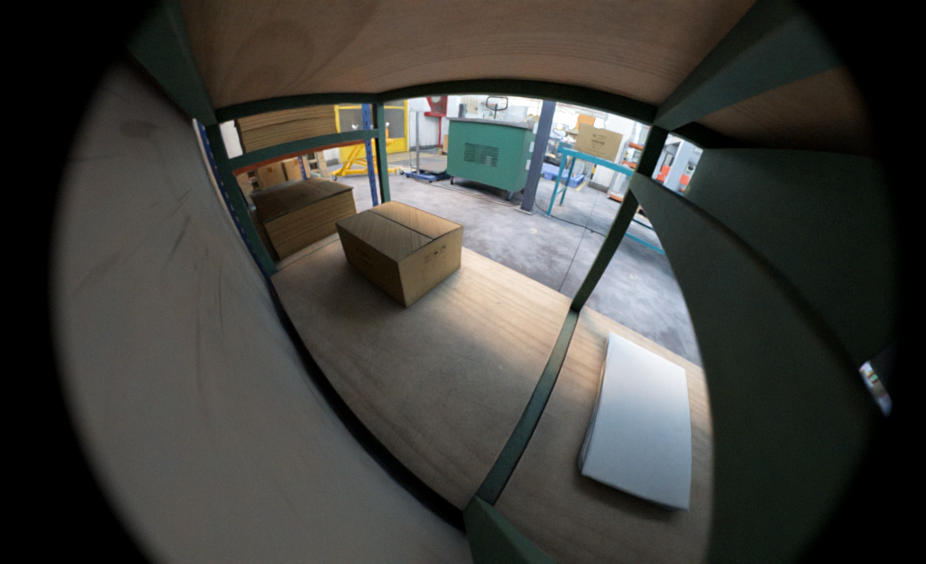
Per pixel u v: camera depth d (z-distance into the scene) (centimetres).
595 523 20.7
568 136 532.2
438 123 462.5
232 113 25.7
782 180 7.2
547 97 36.3
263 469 6.4
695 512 16.8
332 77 30.9
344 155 318.6
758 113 8.1
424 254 51.9
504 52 22.6
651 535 16.5
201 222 16.7
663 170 355.0
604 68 19.5
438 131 478.1
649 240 179.1
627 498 23.2
